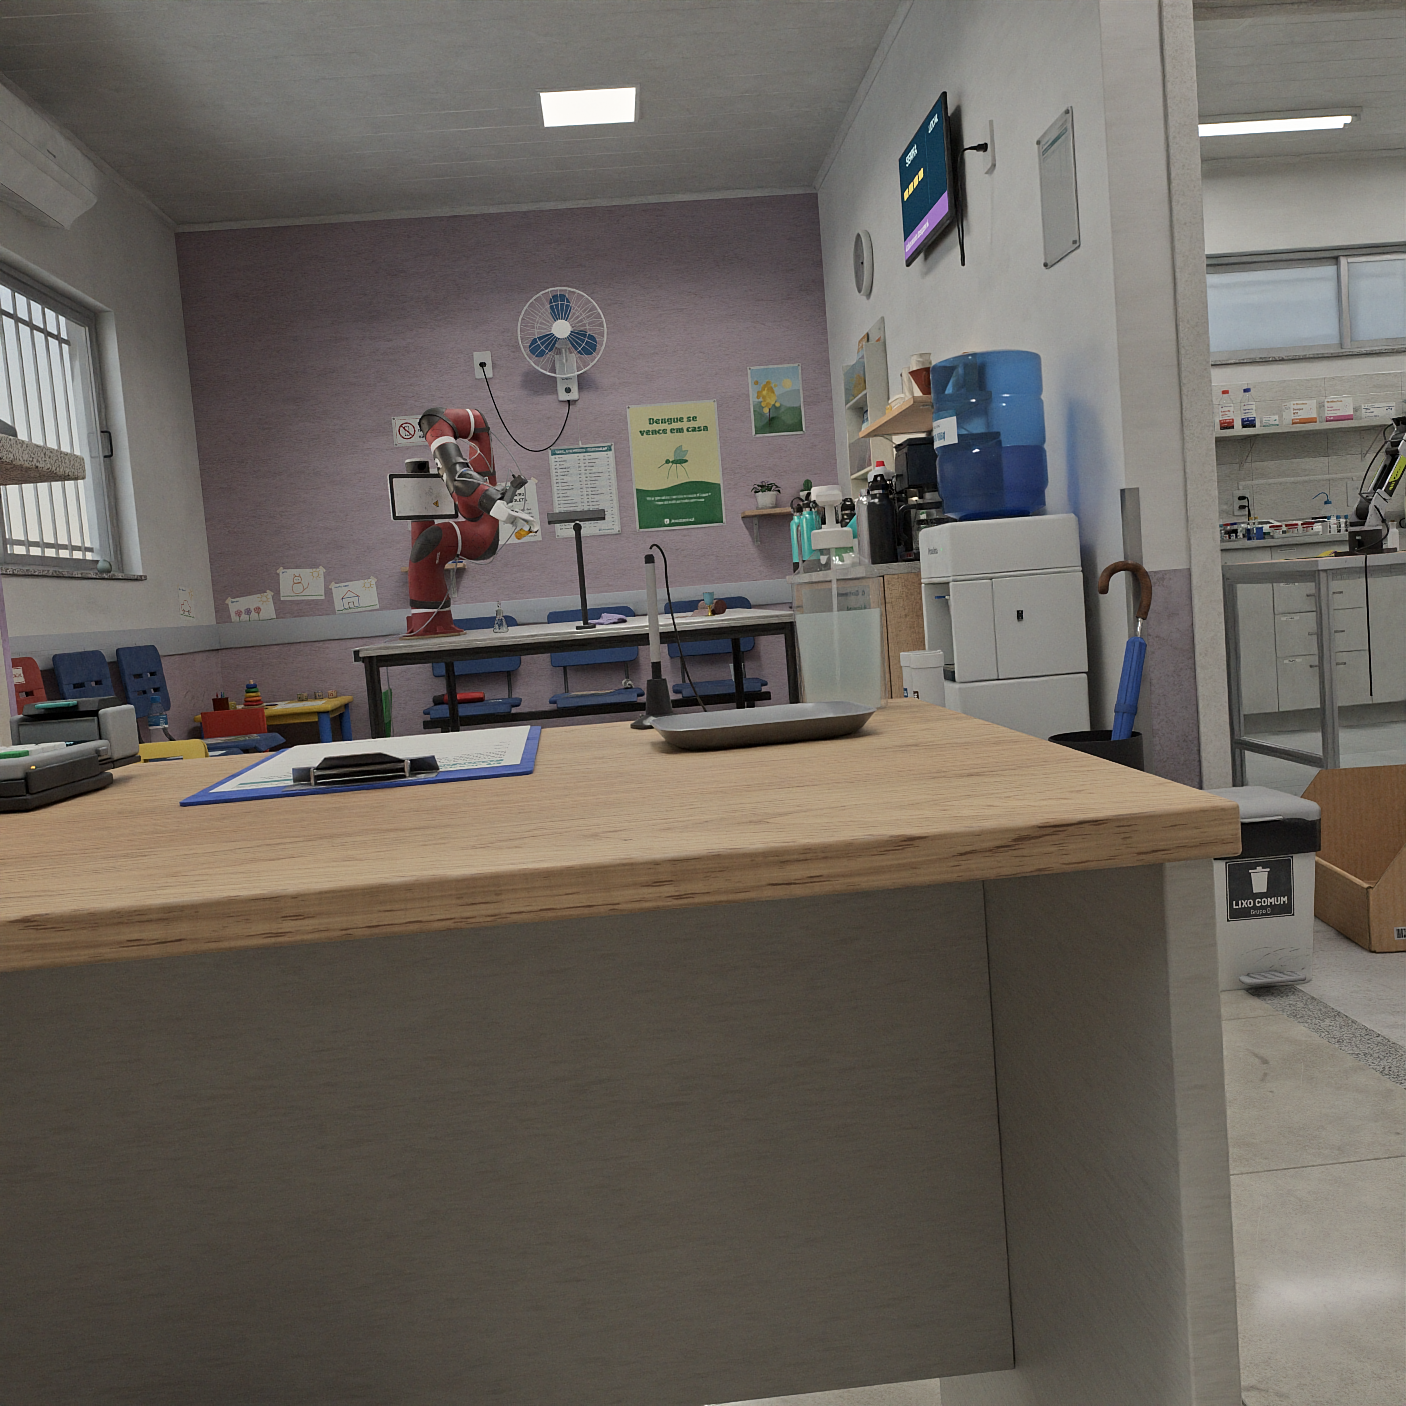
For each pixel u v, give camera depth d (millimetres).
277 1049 924
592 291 6533
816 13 4580
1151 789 643
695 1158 949
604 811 710
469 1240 942
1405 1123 1978
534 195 6355
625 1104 943
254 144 5392
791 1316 962
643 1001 939
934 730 958
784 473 6655
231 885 587
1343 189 6743
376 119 5228
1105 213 2999
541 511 6589
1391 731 5997
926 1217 963
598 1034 938
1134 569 3007
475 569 6587
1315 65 5461
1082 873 739
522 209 6477
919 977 951
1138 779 675
